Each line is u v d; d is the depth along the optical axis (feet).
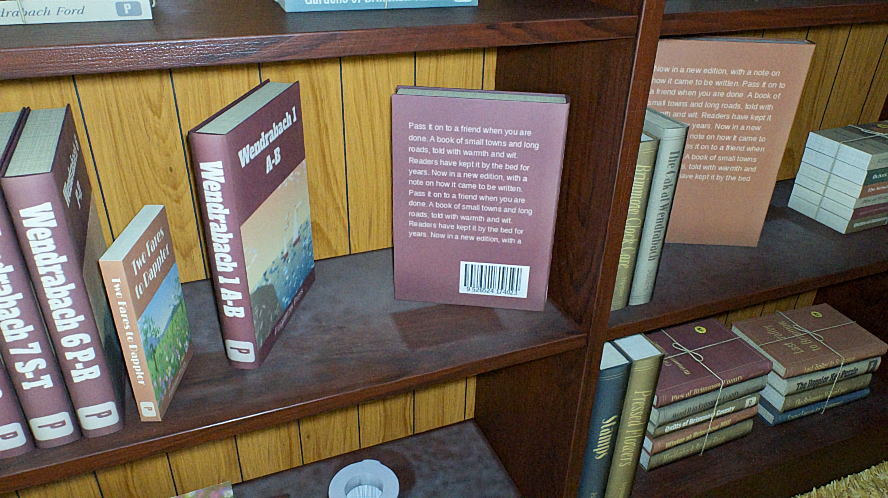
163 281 2.061
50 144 1.802
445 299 2.648
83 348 1.846
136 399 2.004
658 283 2.841
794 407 3.801
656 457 3.457
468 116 2.273
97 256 2.086
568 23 1.871
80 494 3.048
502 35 1.811
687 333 3.712
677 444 3.474
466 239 2.506
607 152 2.207
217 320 2.524
